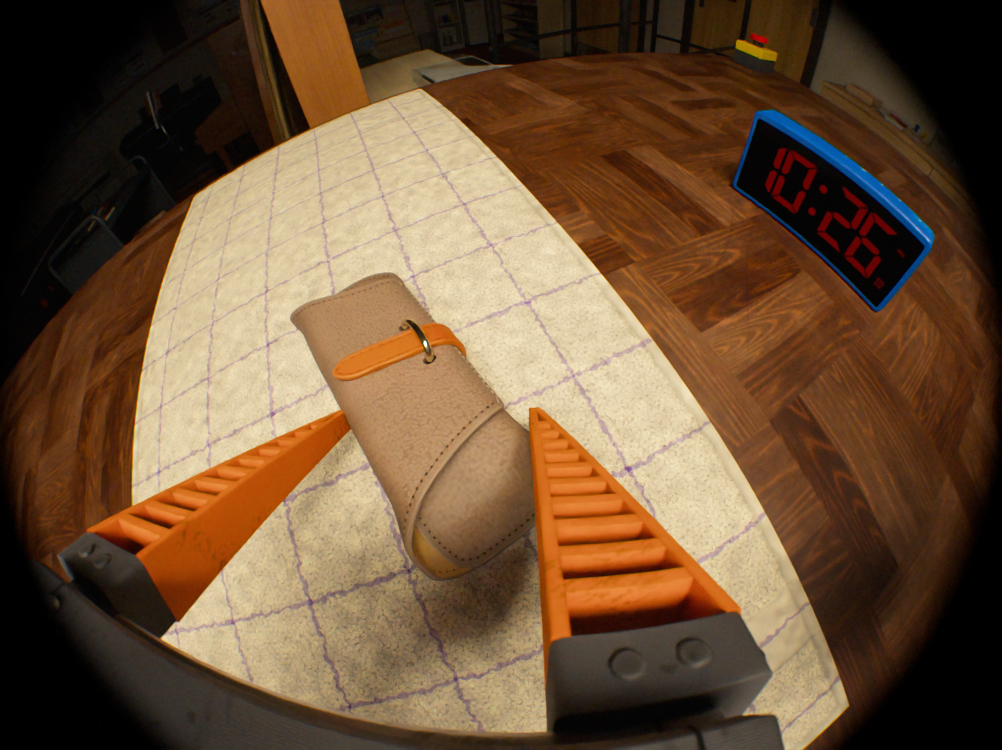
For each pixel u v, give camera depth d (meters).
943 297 0.181
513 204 0.248
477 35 3.521
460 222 0.243
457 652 0.122
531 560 0.139
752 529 0.132
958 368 0.147
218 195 0.343
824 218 0.188
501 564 0.139
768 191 0.221
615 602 0.050
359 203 0.272
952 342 0.159
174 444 0.180
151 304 0.263
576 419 0.167
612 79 0.395
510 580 0.136
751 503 0.138
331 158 0.329
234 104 1.178
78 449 0.190
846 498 0.131
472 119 0.342
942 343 0.160
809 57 1.073
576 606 0.051
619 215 0.240
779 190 0.212
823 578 0.116
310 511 0.156
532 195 0.252
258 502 0.089
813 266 0.206
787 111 0.362
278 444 0.118
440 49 3.594
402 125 0.347
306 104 0.460
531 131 0.315
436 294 0.212
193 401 0.194
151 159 2.480
